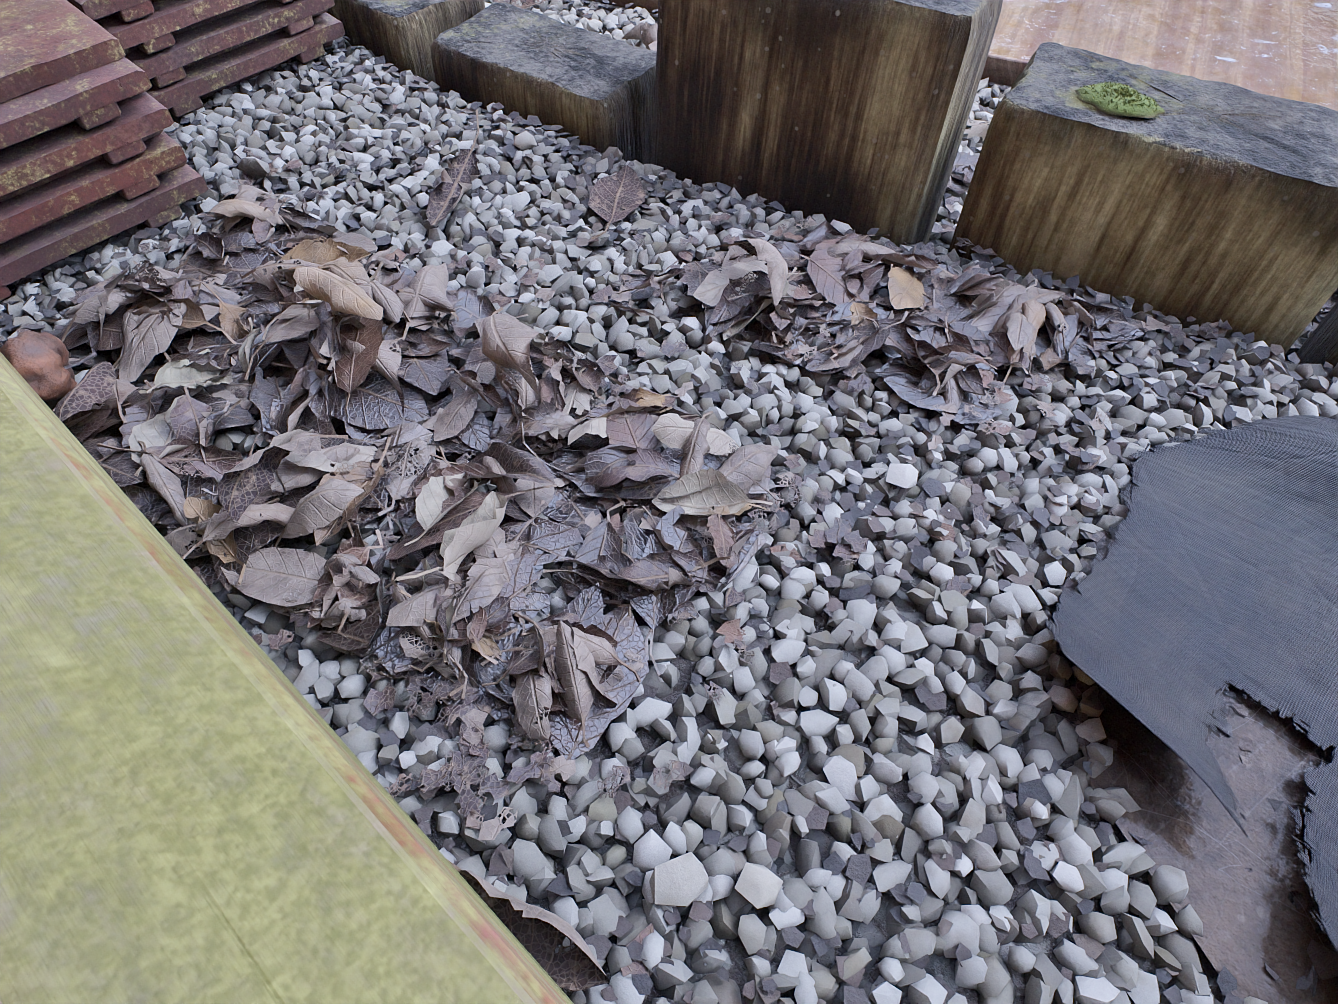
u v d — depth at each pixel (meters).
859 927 0.291
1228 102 0.449
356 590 0.351
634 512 0.374
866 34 0.460
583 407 0.412
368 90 0.617
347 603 0.338
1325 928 0.271
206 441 0.398
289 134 0.585
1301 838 0.305
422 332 0.446
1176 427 0.426
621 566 0.358
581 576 0.357
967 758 0.321
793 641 0.348
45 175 0.453
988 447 0.418
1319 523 0.382
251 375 0.432
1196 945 0.289
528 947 0.278
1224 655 0.345
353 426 0.410
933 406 0.422
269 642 0.342
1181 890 0.290
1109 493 0.396
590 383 0.419
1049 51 0.483
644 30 0.759
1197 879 0.296
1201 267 0.455
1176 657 0.344
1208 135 0.427
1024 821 0.306
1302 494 0.388
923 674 0.339
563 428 0.404
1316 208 0.411
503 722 0.326
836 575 0.378
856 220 0.532
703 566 0.357
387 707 0.327
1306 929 0.287
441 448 0.398
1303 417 0.406
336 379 0.402
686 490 0.378
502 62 0.595
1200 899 0.292
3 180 0.440
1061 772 0.316
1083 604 0.359
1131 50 0.743
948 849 0.299
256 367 0.432
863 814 0.308
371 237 0.514
